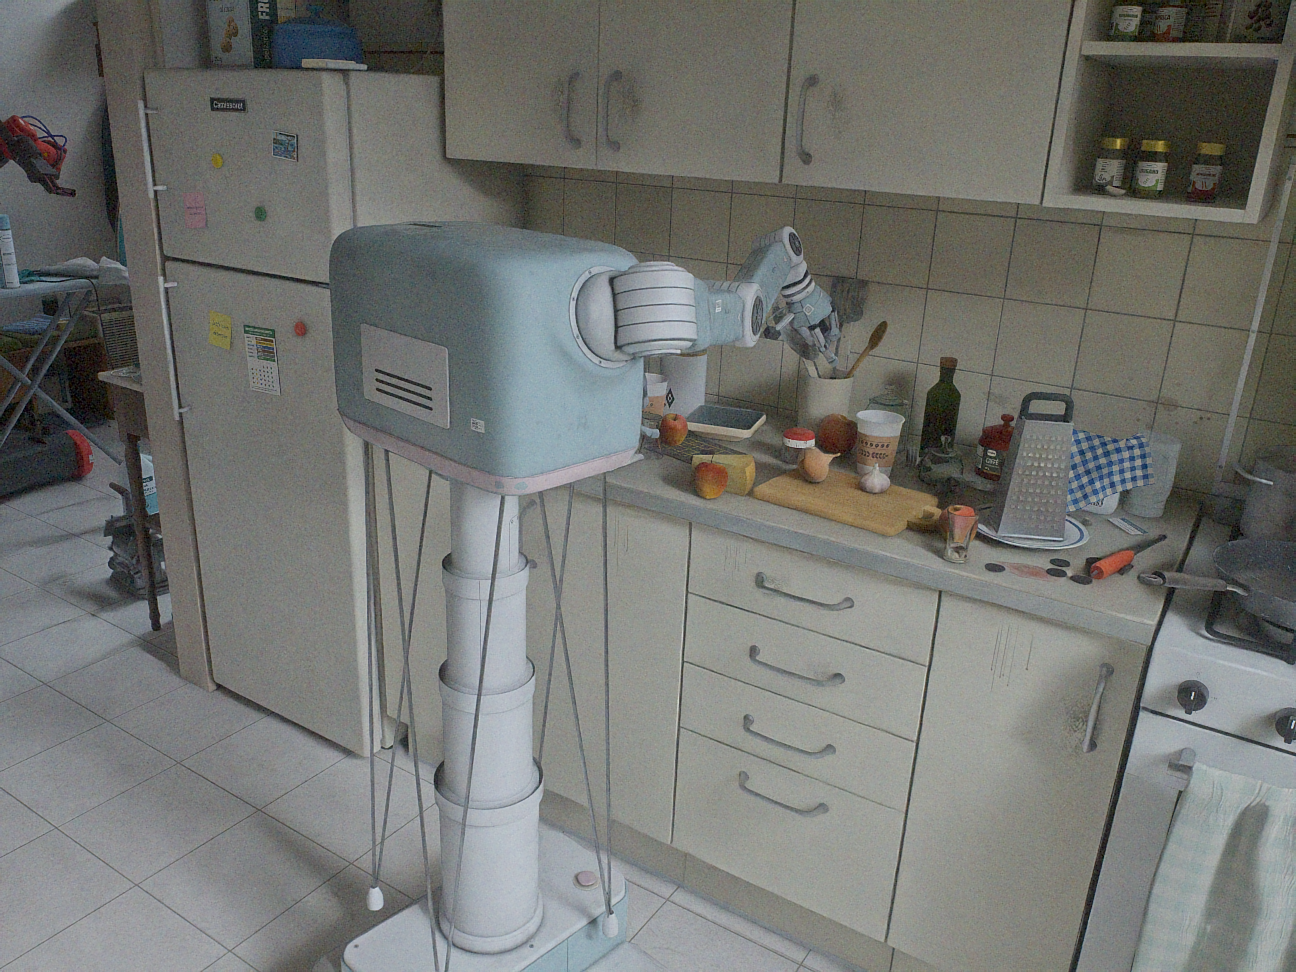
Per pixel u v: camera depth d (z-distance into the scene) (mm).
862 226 2101
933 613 1609
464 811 1429
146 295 2456
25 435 4256
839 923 1960
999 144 1605
